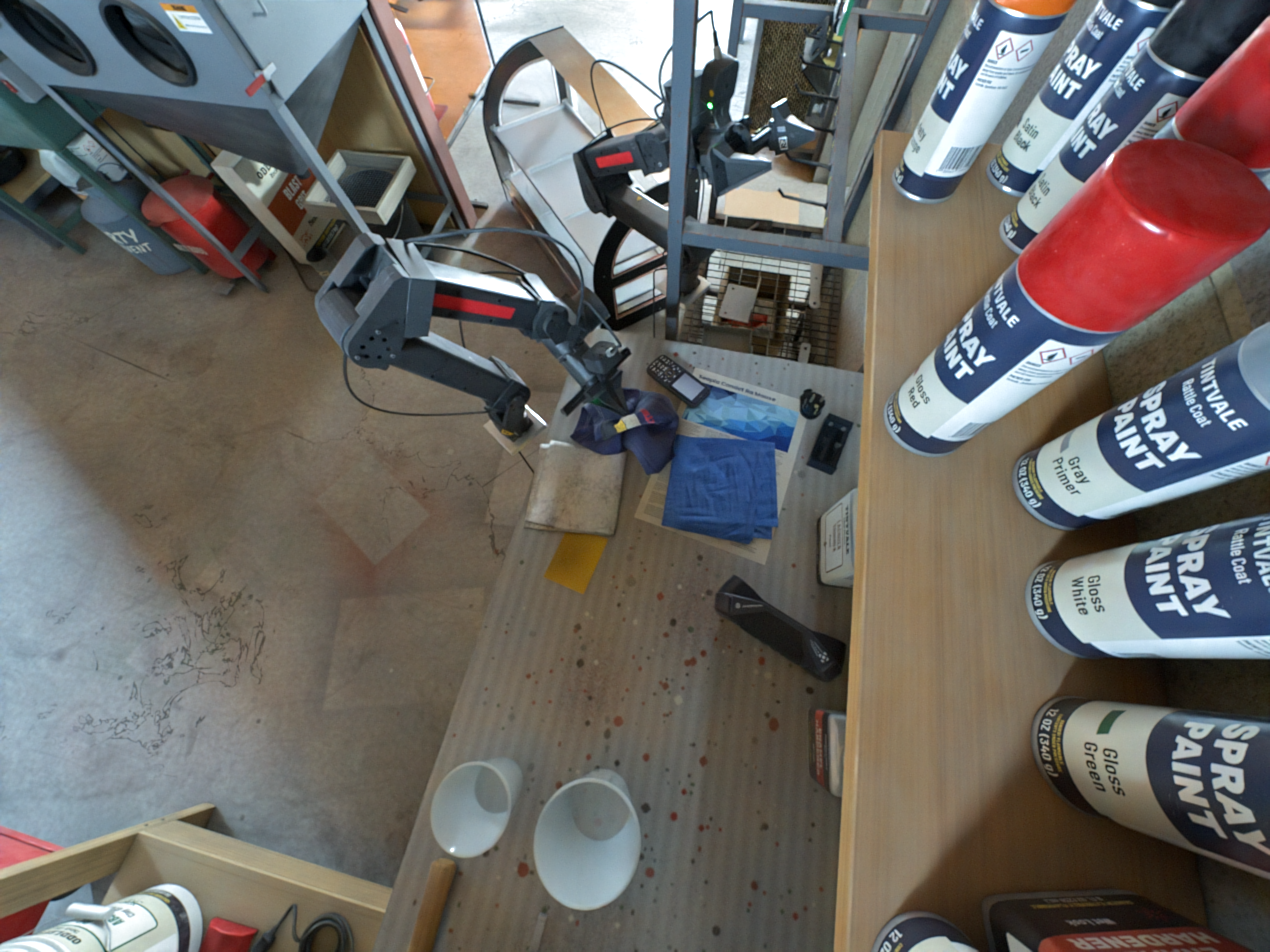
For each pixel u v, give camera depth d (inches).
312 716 58.19
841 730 22.27
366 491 69.95
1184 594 8.48
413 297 18.72
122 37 46.32
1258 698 9.61
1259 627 7.57
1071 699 10.95
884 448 13.98
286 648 61.40
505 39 117.61
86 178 69.67
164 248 84.02
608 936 22.55
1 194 78.76
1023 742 10.94
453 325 81.95
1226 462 8.82
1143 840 10.16
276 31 48.06
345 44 58.94
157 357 80.43
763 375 35.00
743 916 22.75
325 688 59.43
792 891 23.10
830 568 26.38
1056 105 15.53
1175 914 8.69
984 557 12.66
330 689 59.37
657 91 107.78
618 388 30.74
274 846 52.99
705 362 35.54
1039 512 12.87
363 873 51.91
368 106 71.20
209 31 44.11
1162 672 11.48
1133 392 13.93
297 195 80.97
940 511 13.19
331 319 18.69
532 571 29.56
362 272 19.80
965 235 17.34
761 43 82.15
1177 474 9.59
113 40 46.93
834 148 30.84
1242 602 7.65
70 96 65.65
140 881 44.61
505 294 22.88
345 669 60.28
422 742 56.89
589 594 28.94
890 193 18.28
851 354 44.09
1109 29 13.62
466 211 87.57
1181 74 11.59
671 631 28.01
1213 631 8.23
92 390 77.99
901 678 11.53
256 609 63.43
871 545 12.84
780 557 29.63
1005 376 10.14
